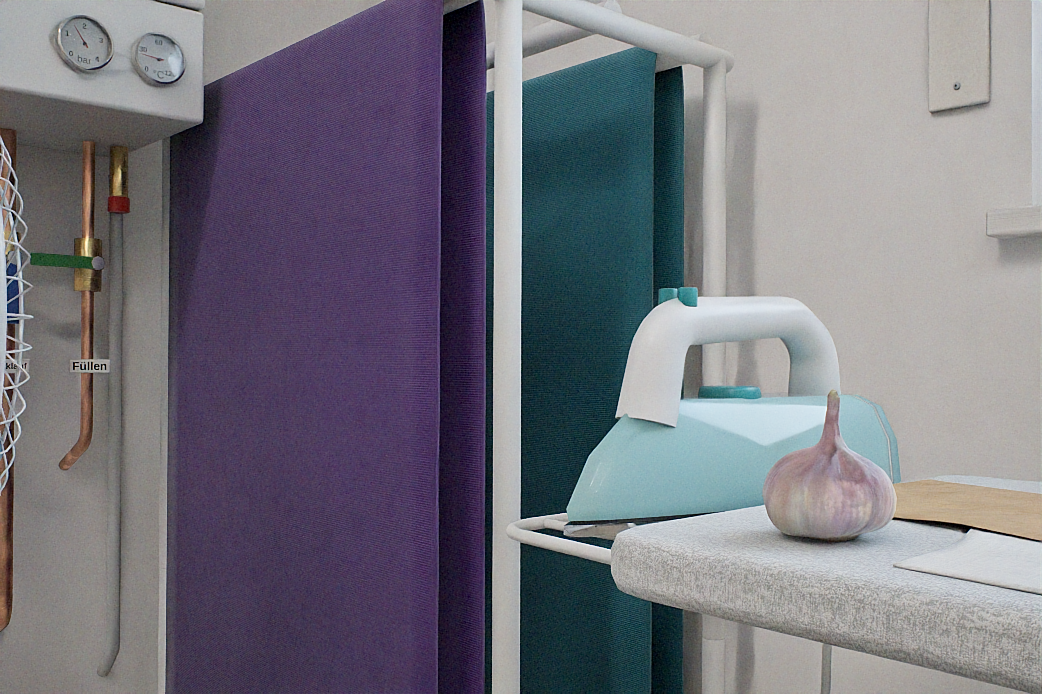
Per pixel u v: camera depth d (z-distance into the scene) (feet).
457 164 3.183
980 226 3.074
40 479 4.474
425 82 3.019
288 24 5.320
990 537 1.474
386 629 3.146
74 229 4.577
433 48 2.992
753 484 2.004
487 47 3.649
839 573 1.256
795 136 3.567
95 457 4.636
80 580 4.588
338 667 3.356
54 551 4.513
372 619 3.206
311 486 3.500
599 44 4.299
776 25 3.631
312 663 3.484
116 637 4.541
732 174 3.771
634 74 3.703
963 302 3.111
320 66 3.488
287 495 3.628
